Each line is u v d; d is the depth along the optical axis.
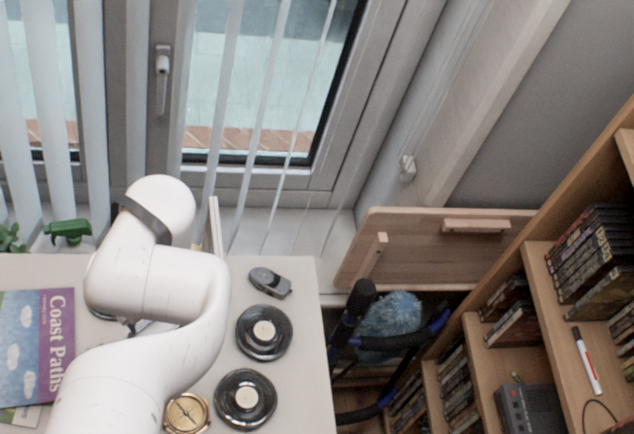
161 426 1.146
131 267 0.661
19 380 1.128
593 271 1.204
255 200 1.824
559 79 1.177
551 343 1.259
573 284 1.261
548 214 1.298
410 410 1.956
